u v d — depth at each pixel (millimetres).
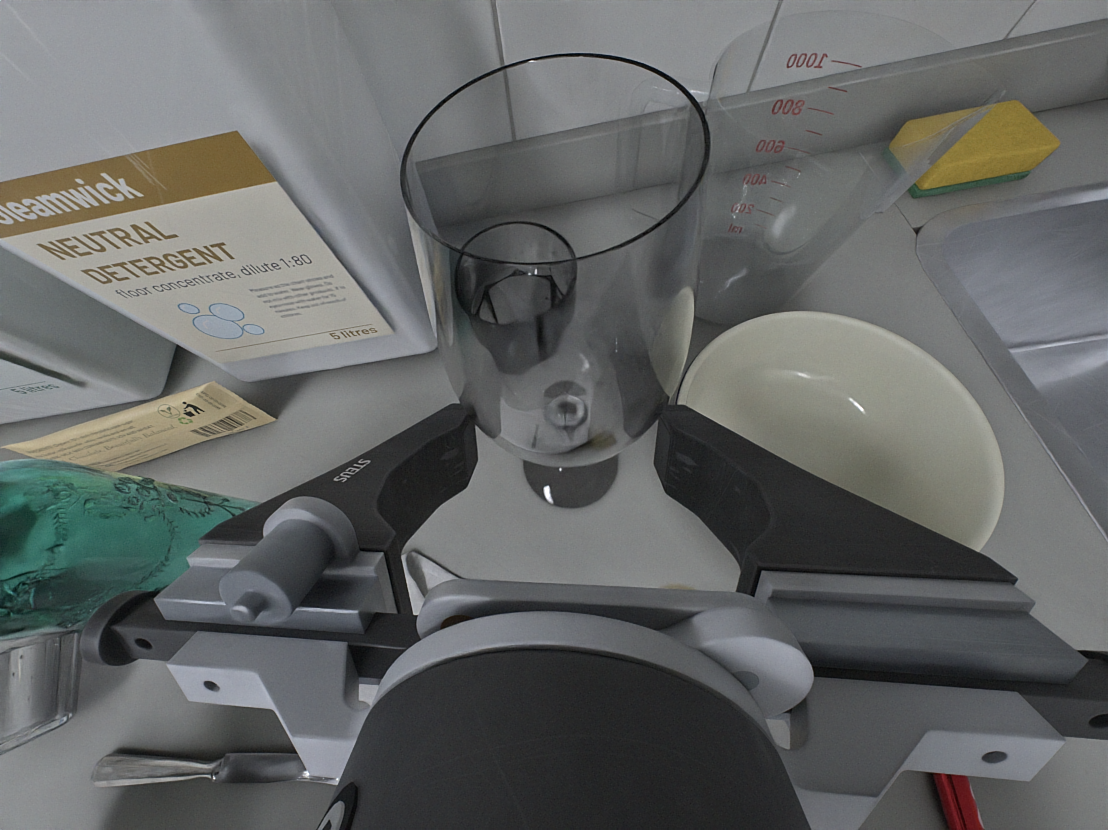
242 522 85
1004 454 245
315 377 334
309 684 60
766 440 257
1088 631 207
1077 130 333
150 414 273
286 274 219
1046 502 232
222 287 222
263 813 222
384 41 263
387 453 112
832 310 297
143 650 73
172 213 178
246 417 304
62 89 136
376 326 271
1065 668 55
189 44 130
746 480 96
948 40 301
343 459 301
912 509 215
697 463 116
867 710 54
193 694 66
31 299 260
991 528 180
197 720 245
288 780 224
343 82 199
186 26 125
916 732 51
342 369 334
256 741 236
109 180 162
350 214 199
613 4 259
